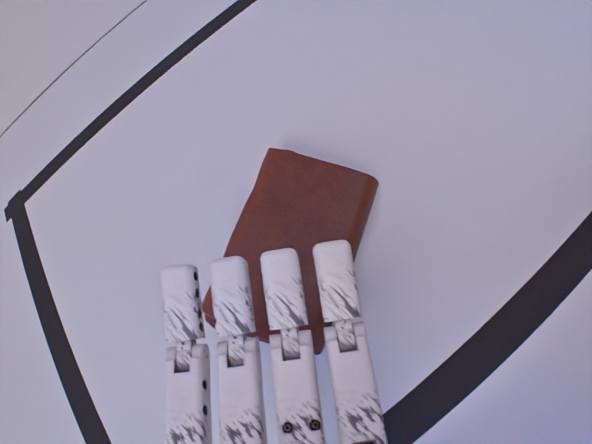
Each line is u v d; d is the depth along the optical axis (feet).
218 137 1.036
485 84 0.850
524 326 0.643
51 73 1.434
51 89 1.446
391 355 0.700
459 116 0.840
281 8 1.172
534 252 0.684
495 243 0.715
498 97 0.827
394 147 0.861
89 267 1.009
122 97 1.249
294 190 0.798
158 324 0.876
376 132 0.891
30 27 1.266
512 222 0.719
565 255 0.662
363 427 0.397
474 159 0.792
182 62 1.217
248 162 0.971
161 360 0.839
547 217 0.699
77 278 1.009
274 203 0.792
